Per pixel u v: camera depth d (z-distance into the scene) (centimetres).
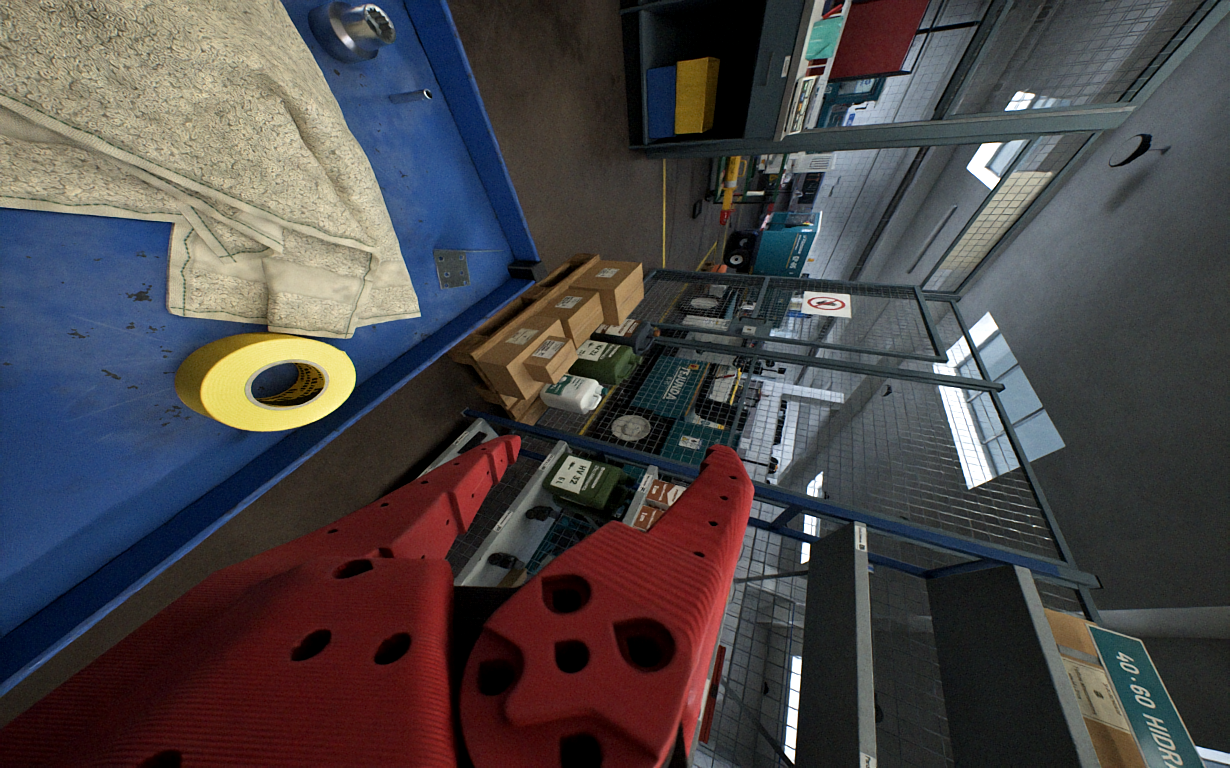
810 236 661.8
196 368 20.1
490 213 38.6
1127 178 289.8
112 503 20.0
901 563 128.2
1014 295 378.4
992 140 193.3
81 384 17.9
